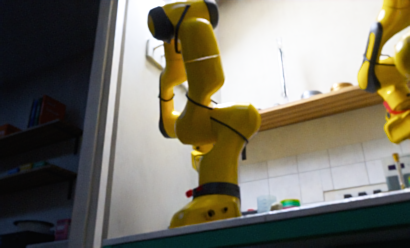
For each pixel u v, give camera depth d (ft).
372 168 5.697
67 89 10.178
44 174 8.480
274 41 7.456
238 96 7.389
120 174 4.466
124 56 5.053
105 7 5.273
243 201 6.510
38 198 9.129
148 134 5.134
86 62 10.210
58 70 10.714
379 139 5.802
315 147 6.264
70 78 10.295
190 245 2.661
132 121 4.891
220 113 3.596
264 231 2.381
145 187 4.822
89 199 4.114
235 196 3.330
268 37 7.563
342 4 7.016
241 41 7.862
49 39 9.765
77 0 8.577
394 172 4.626
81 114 9.507
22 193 9.489
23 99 11.038
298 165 6.272
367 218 2.066
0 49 10.107
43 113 9.112
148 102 5.304
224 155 3.443
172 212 5.218
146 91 5.321
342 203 2.162
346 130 6.118
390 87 4.528
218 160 3.420
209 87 3.530
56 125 8.706
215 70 3.524
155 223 4.836
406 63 2.720
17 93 11.315
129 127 4.810
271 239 2.337
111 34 5.043
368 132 5.938
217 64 3.537
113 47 4.919
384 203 2.040
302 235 2.236
